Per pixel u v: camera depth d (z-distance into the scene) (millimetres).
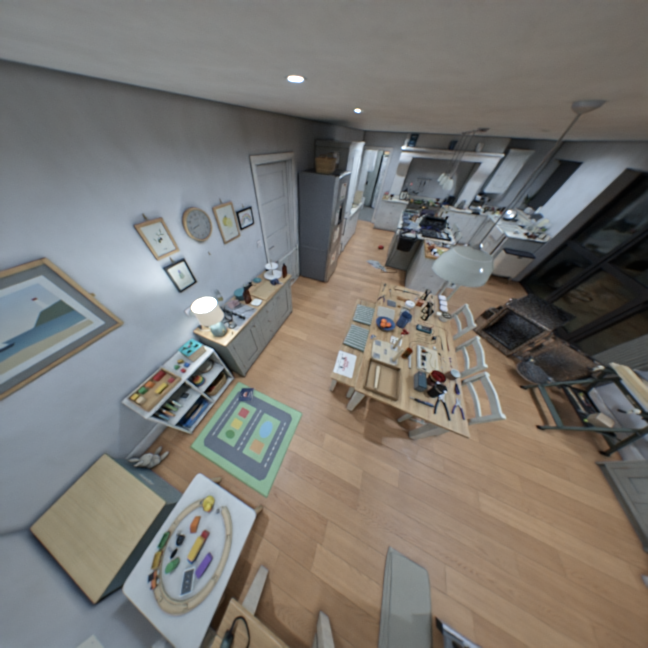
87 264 1002
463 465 1755
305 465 1703
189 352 1696
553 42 340
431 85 647
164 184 1209
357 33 350
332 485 1614
